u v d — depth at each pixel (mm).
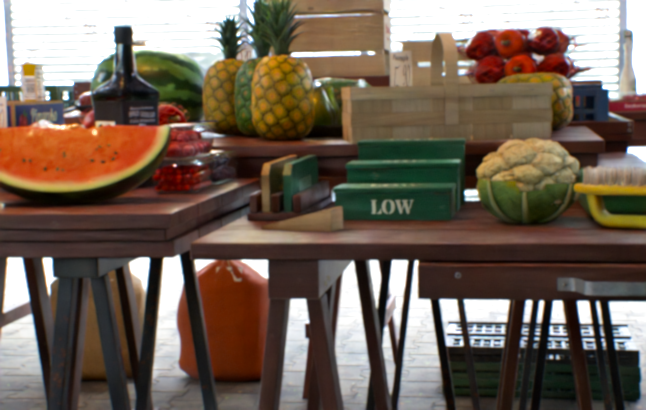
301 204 1839
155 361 4441
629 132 2661
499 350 3813
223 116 2531
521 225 1720
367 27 3989
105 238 1639
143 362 2156
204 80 2560
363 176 1923
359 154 2023
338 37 4007
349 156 2160
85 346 4129
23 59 8901
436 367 4255
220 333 4061
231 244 1601
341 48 4009
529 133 2172
